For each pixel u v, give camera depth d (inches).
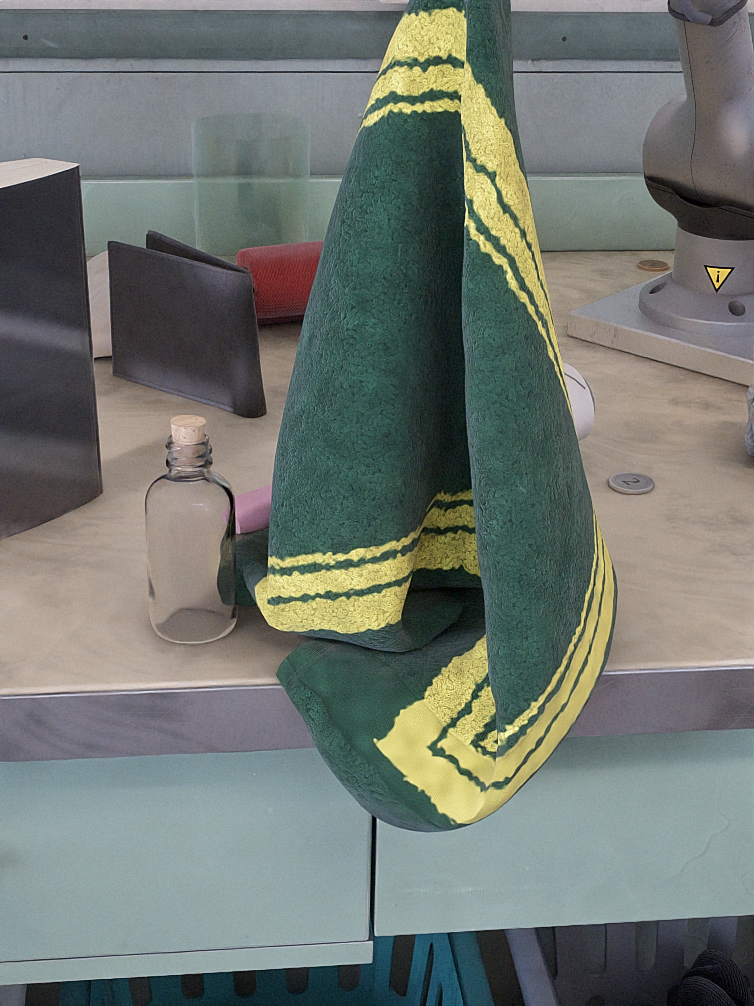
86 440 33.78
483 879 31.90
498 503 25.56
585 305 46.78
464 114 25.08
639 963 65.15
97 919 31.18
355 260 26.61
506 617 25.82
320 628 27.90
